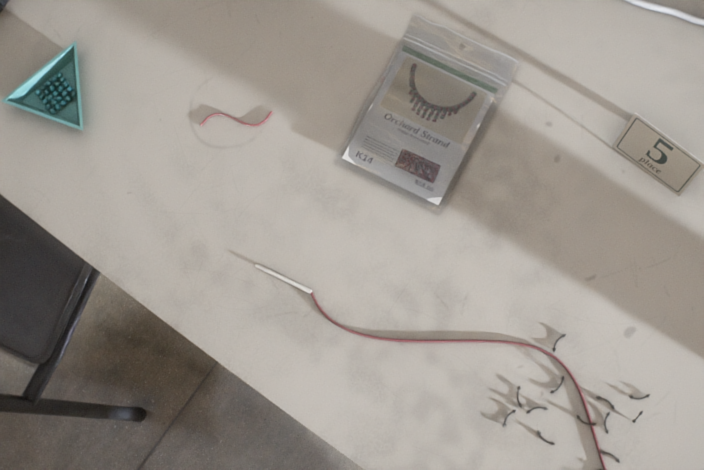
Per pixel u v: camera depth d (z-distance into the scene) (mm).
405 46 841
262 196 824
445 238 807
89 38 868
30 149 848
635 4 838
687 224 796
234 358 796
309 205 820
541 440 766
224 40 858
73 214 832
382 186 820
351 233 813
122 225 827
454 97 827
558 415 769
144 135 843
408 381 783
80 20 872
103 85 856
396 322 794
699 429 759
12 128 854
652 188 805
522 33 842
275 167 829
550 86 830
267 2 863
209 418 1522
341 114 836
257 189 826
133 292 813
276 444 1507
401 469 768
